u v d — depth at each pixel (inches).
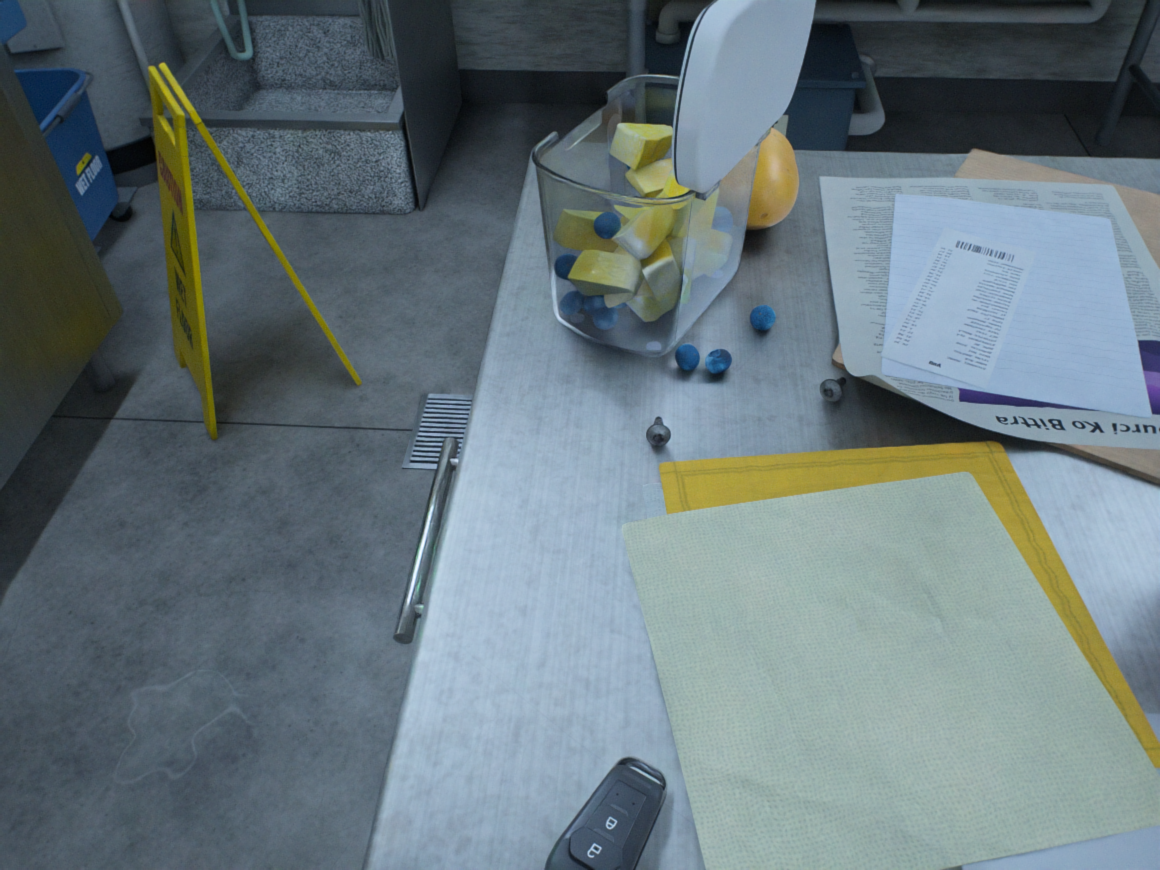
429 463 68.60
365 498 66.42
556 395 21.62
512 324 23.49
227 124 86.80
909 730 15.48
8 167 58.95
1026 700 15.81
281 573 61.87
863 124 93.67
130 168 97.17
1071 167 28.53
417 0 88.16
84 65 88.52
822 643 16.70
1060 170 28.09
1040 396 21.07
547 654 16.79
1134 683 16.20
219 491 67.08
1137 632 16.92
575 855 13.80
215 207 93.38
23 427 61.38
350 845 49.28
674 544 18.35
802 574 17.76
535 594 17.71
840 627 16.93
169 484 67.63
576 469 19.97
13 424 60.39
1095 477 19.59
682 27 93.15
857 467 19.74
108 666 57.08
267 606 60.04
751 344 22.80
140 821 50.30
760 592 17.50
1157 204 26.66
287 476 68.02
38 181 61.88
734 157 19.38
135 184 96.72
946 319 23.01
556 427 20.87
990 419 20.56
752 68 18.15
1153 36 99.01
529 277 24.89
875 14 87.23
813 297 24.10
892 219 26.40
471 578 18.00
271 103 106.36
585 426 20.88
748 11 16.76
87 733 53.96
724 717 15.74
